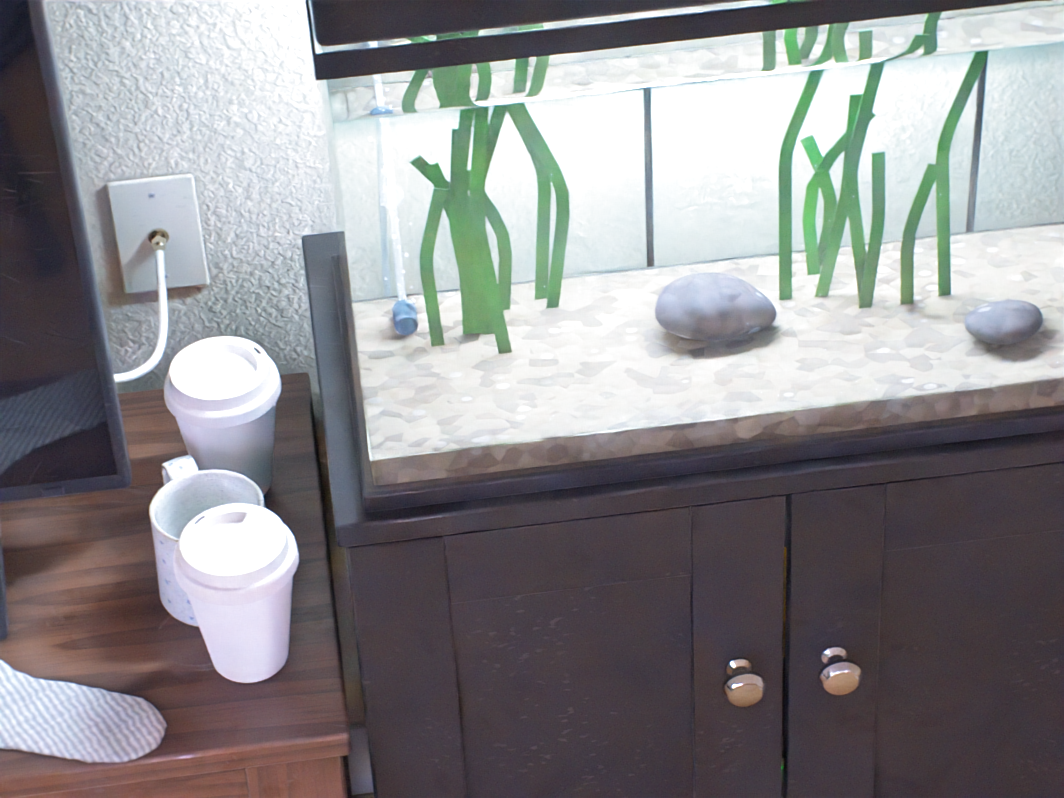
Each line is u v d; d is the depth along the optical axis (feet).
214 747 7.246
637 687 7.597
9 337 7.288
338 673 7.416
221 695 7.377
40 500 7.951
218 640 7.275
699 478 7.126
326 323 7.634
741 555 7.302
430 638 7.350
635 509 7.138
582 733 7.681
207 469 7.787
